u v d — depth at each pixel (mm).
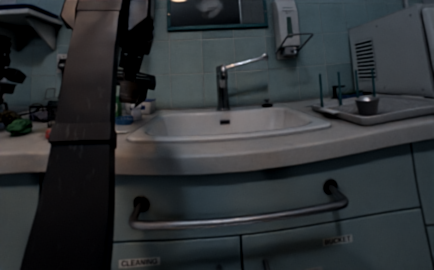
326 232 370
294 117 650
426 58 570
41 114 623
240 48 1006
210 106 952
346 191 387
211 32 1012
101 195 115
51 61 942
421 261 368
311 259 359
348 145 384
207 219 309
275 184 385
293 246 362
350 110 568
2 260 331
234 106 951
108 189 118
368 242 369
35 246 96
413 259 368
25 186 355
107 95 152
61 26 976
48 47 953
